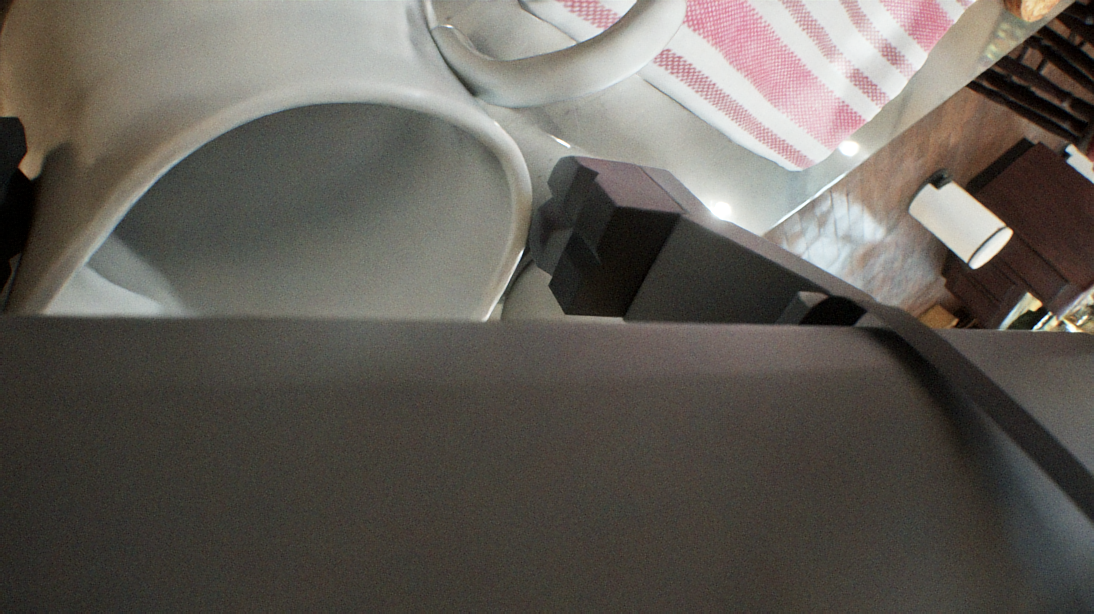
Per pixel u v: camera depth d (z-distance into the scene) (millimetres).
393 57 61
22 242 58
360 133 141
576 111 192
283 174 143
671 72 171
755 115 213
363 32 62
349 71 54
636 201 71
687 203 75
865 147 301
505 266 88
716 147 242
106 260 92
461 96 64
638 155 225
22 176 57
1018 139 2675
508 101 74
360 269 113
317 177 143
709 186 264
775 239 2204
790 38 190
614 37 68
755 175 273
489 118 66
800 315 59
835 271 2806
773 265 66
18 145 53
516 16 153
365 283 110
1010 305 3215
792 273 65
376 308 106
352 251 118
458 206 99
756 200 293
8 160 51
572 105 189
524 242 85
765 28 179
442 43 78
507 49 161
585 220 74
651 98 202
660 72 171
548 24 159
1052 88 1136
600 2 135
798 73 207
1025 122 2538
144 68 51
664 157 233
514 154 70
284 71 52
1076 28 1067
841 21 192
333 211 131
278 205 139
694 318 75
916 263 3440
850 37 203
